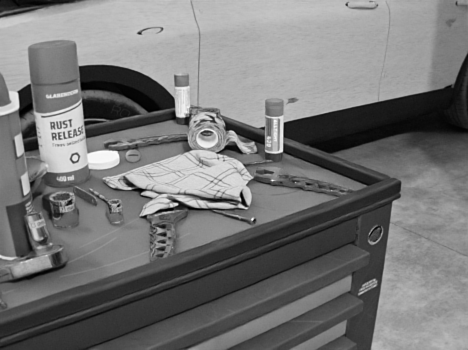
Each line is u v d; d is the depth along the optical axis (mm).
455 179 3103
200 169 790
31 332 455
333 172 783
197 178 728
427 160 3388
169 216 637
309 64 2685
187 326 552
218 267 564
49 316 462
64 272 539
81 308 479
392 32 2954
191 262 540
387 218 729
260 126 2670
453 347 1751
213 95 2413
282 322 665
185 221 645
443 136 3833
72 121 710
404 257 2316
